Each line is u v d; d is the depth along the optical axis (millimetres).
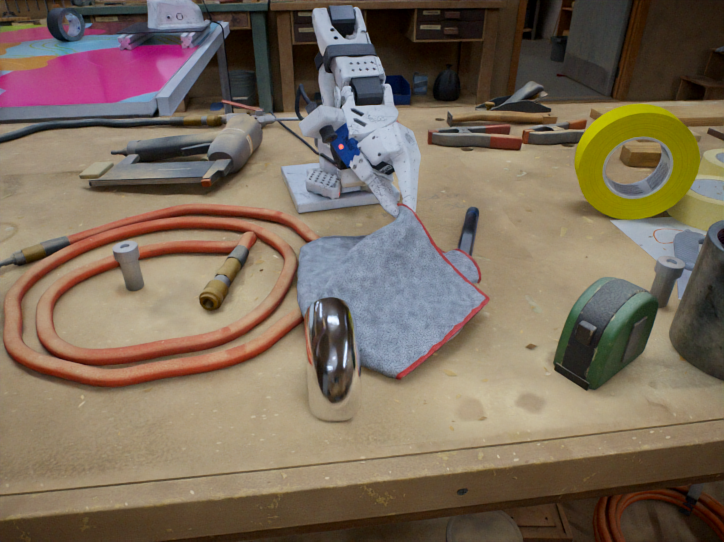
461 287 506
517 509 1071
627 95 4671
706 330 433
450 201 751
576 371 435
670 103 1221
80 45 1858
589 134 678
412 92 4221
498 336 493
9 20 3274
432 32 3627
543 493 395
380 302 473
